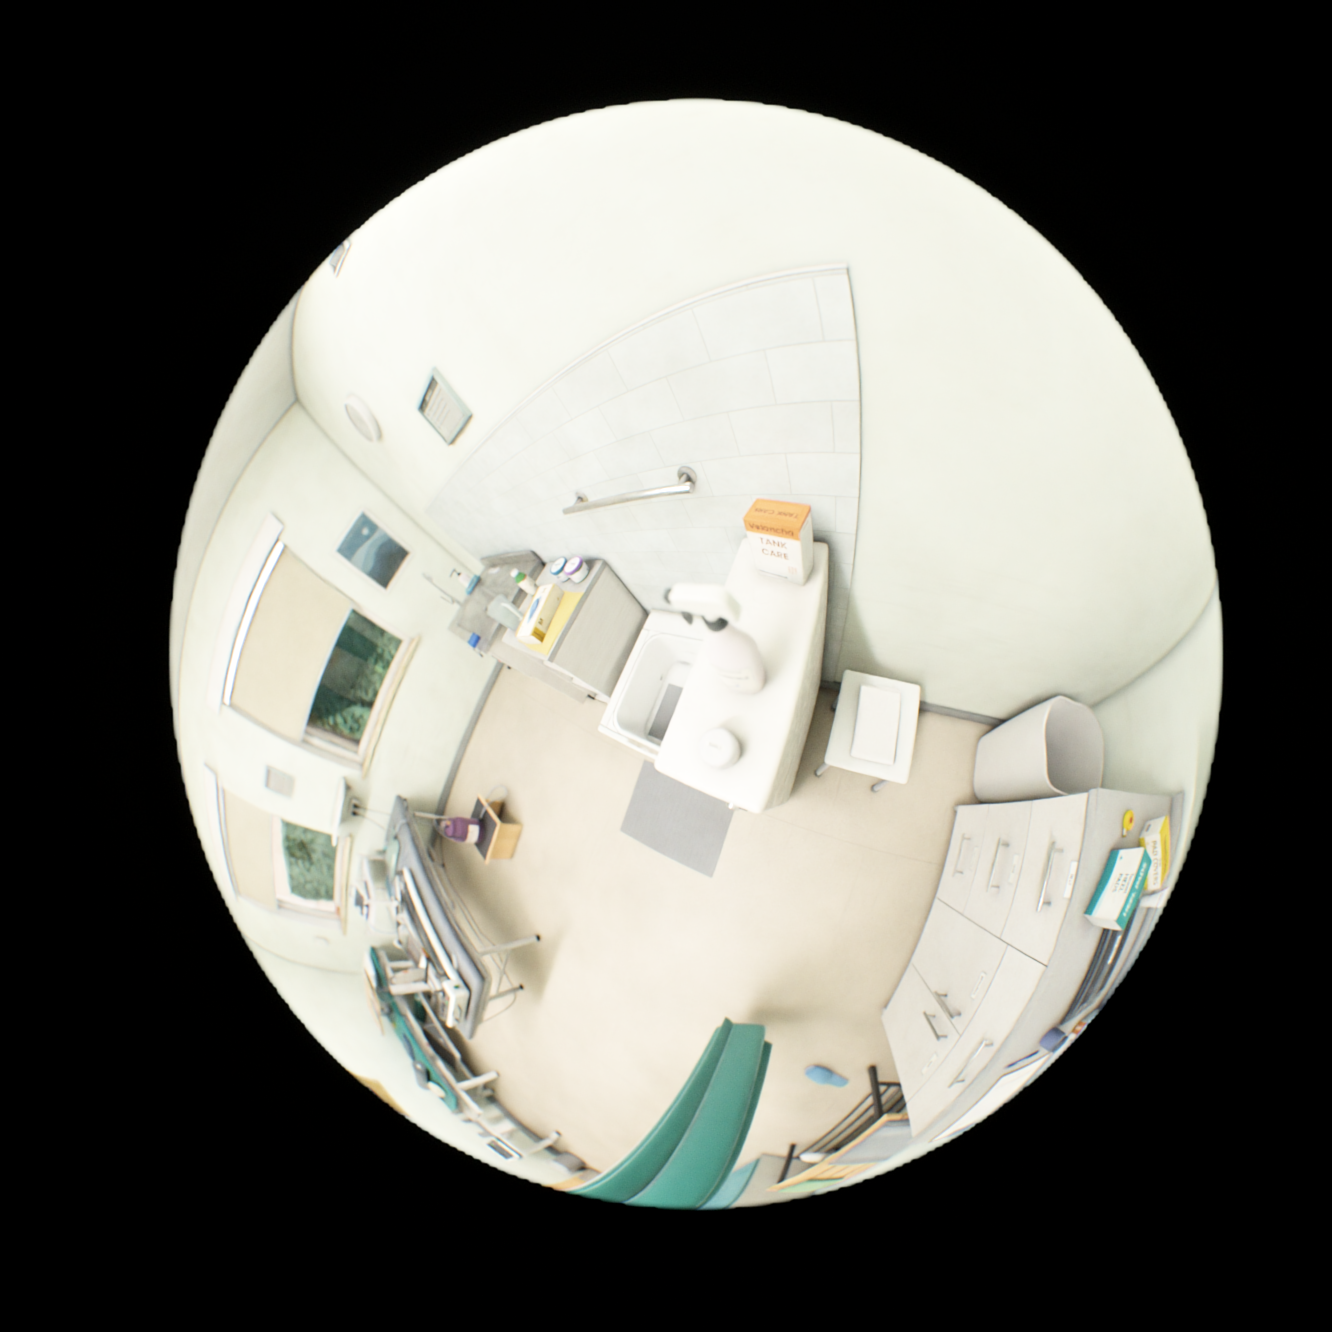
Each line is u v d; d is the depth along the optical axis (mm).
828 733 1296
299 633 855
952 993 308
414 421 605
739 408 427
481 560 1672
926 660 844
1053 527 267
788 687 504
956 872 630
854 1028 559
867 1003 614
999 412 206
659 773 1516
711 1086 313
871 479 447
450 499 1074
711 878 1168
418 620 1764
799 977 798
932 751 1049
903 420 320
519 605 1294
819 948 843
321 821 897
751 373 358
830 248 138
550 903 1332
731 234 157
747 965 901
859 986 678
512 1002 989
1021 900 294
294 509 610
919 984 472
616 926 1168
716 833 1264
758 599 615
